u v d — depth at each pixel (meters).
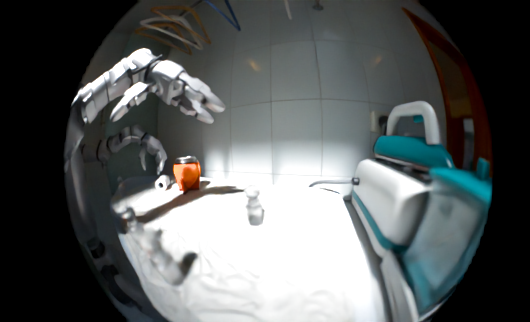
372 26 0.274
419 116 0.142
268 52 0.452
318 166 0.504
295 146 0.512
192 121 0.625
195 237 0.166
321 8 0.310
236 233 0.190
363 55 0.351
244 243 0.169
